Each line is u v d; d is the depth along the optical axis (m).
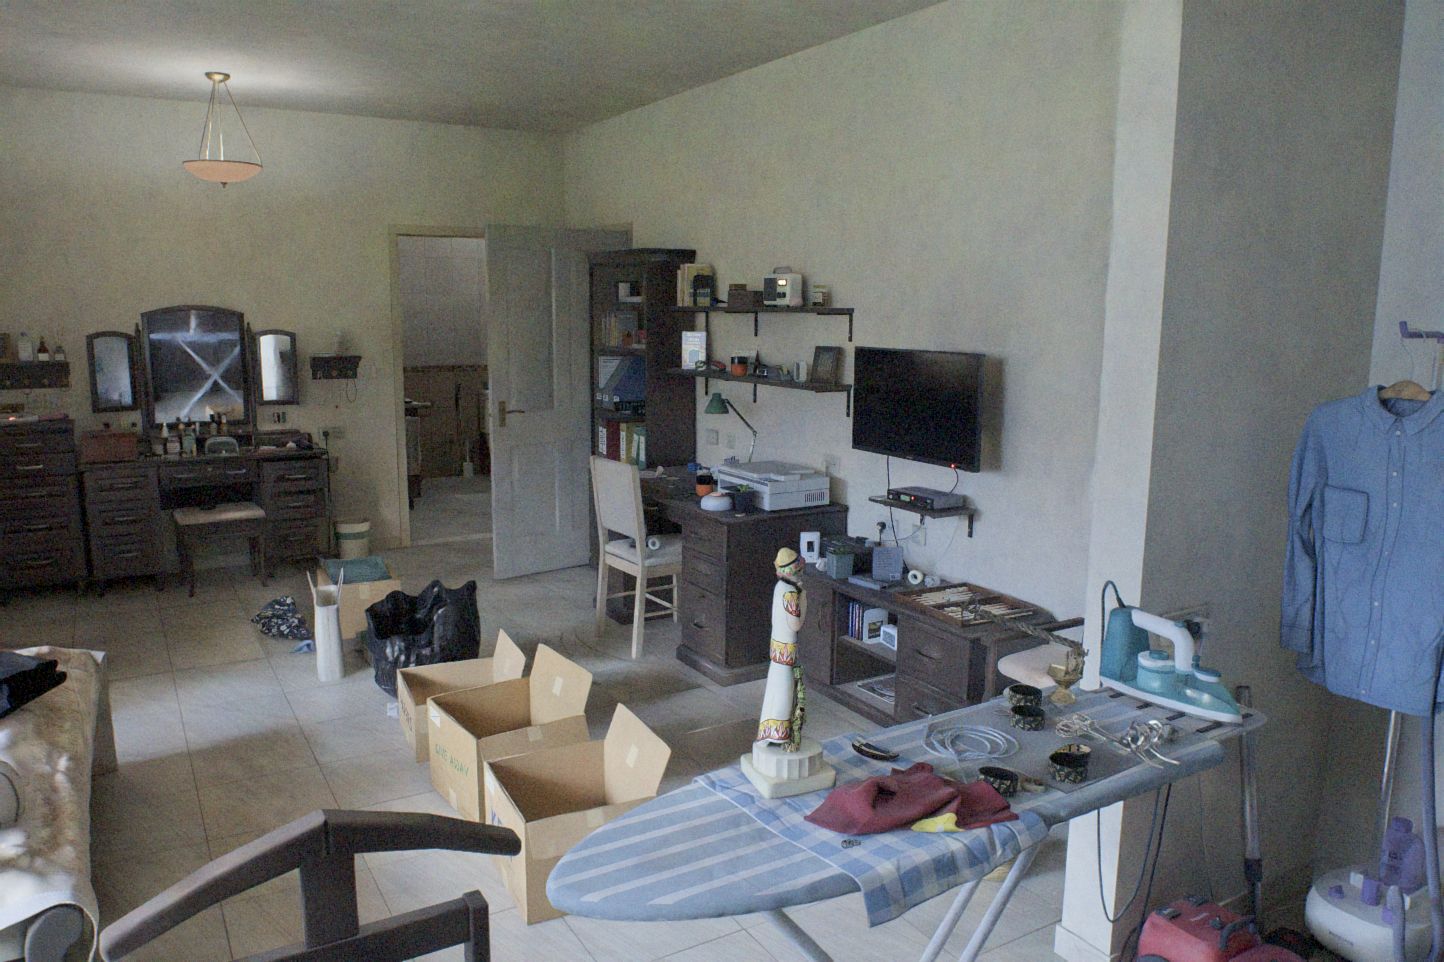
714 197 5.569
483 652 4.959
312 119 6.399
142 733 3.978
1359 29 2.504
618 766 3.168
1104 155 3.421
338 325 6.660
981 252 3.933
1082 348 3.562
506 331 6.055
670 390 5.806
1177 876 2.630
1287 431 2.588
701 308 5.335
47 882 2.064
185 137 6.061
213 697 4.354
